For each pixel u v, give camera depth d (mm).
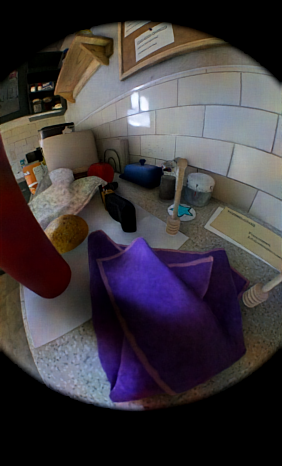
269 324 57
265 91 80
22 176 718
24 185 775
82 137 447
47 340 63
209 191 220
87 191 237
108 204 202
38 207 221
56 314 86
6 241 52
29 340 57
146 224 201
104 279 113
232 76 105
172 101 226
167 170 221
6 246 52
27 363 280
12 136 775
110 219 214
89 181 248
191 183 228
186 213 215
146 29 110
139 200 270
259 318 68
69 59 244
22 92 479
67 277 114
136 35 138
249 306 80
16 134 798
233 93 125
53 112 808
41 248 82
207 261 105
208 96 163
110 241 165
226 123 169
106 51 232
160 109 261
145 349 54
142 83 255
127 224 173
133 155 436
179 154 290
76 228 155
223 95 141
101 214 228
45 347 57
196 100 186
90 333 78
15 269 61
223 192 241
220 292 92
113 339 69
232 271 118
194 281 97
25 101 552
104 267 125
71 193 246
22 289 100
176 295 85
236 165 194
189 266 112
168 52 139
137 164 348
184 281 93
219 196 253
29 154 852
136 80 261
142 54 181
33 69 477
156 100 254
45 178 299
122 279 114
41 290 84
